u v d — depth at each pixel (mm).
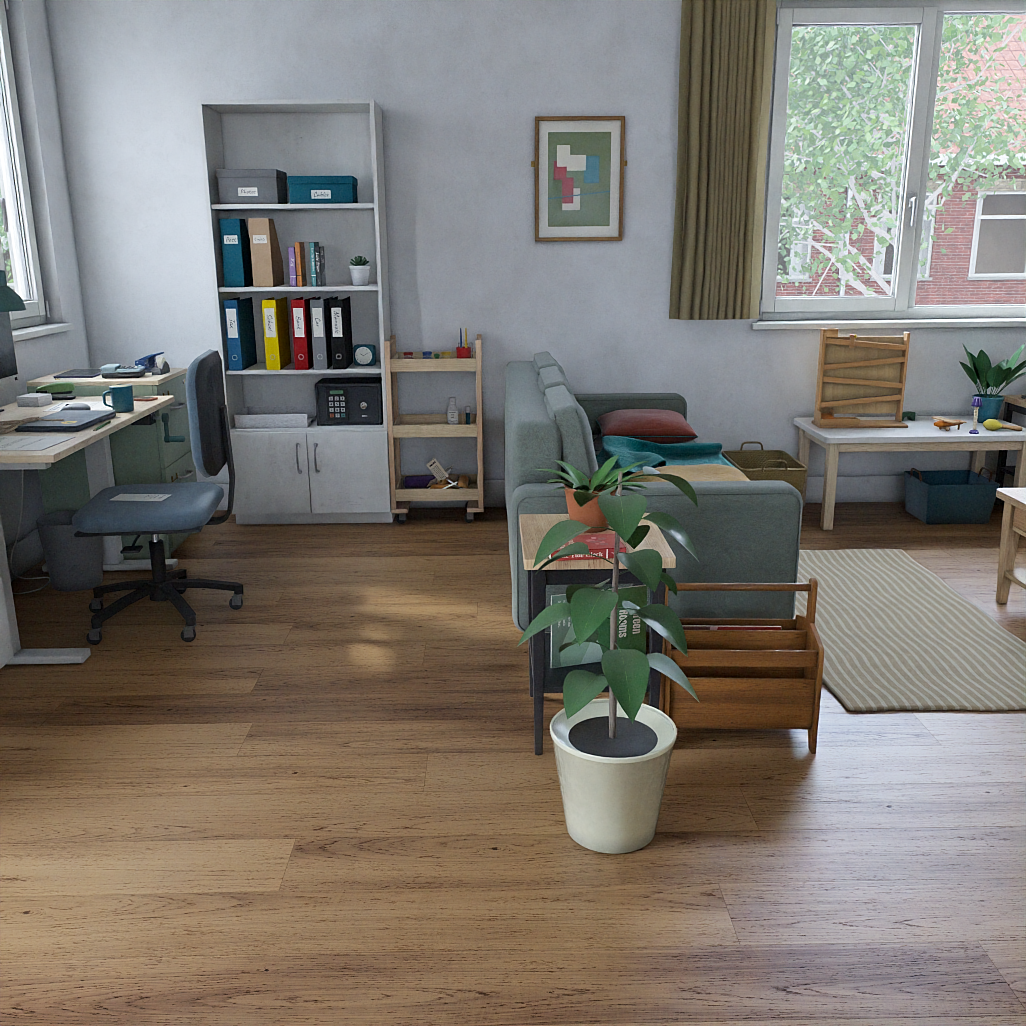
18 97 4285
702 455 4069
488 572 4059
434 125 4577
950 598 3694
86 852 2217
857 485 5057
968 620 3485
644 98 4562
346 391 4634
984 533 4532
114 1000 1783
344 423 4682
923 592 3766
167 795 2442
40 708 2906
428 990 1800
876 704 2862
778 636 2656
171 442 4241
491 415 4946
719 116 4469
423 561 4206
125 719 2834
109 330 4802
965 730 2729
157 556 3497
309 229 4660
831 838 2244
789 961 1864
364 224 4658
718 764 2563
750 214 4583
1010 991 1786
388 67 4508
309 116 4527
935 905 2017
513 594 3043
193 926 1974
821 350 4650
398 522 4764
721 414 4965
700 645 2671
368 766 2568
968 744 2653
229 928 1967
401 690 3000
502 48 4495
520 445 3035
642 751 2163
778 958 1872
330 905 2032
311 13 4443
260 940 1932
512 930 1954
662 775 2164
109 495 3479
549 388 3481
